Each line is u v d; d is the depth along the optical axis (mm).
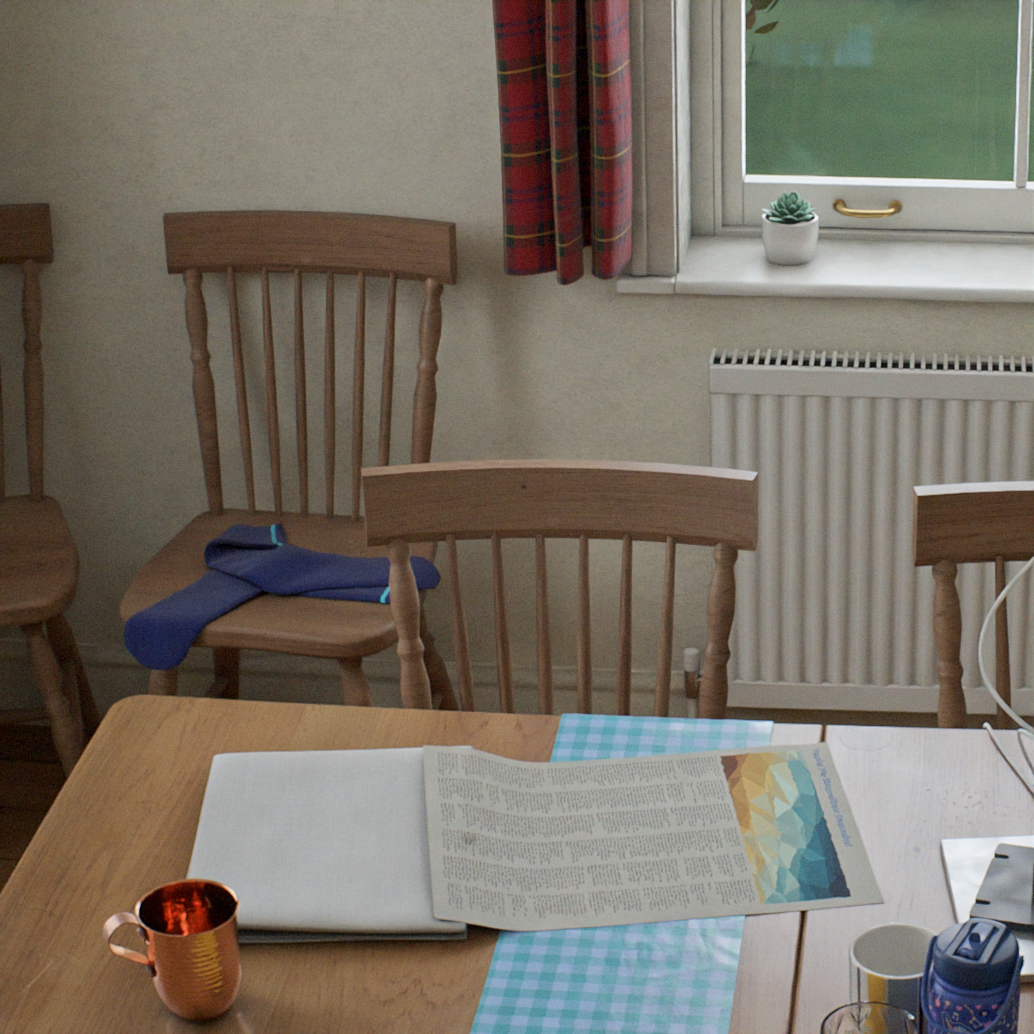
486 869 2330
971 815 2455
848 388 3698
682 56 3693
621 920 2277
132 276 3789
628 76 3559
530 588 3947
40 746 4006
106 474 3913
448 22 3624
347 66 3654
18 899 2272
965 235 3886
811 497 3767
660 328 3780
